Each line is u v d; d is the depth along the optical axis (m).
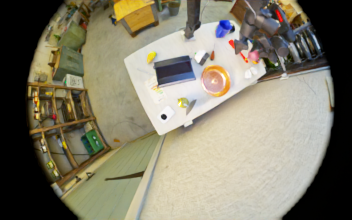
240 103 0.597
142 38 1.352
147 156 0.535
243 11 1.049
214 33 0.527
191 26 0.379
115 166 0.527
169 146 0.554
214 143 0.357
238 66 0.537
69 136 0.753
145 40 1.355
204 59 0.441
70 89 0.839
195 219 0.082
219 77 0.531
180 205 0.136
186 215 0.099
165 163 0.377
